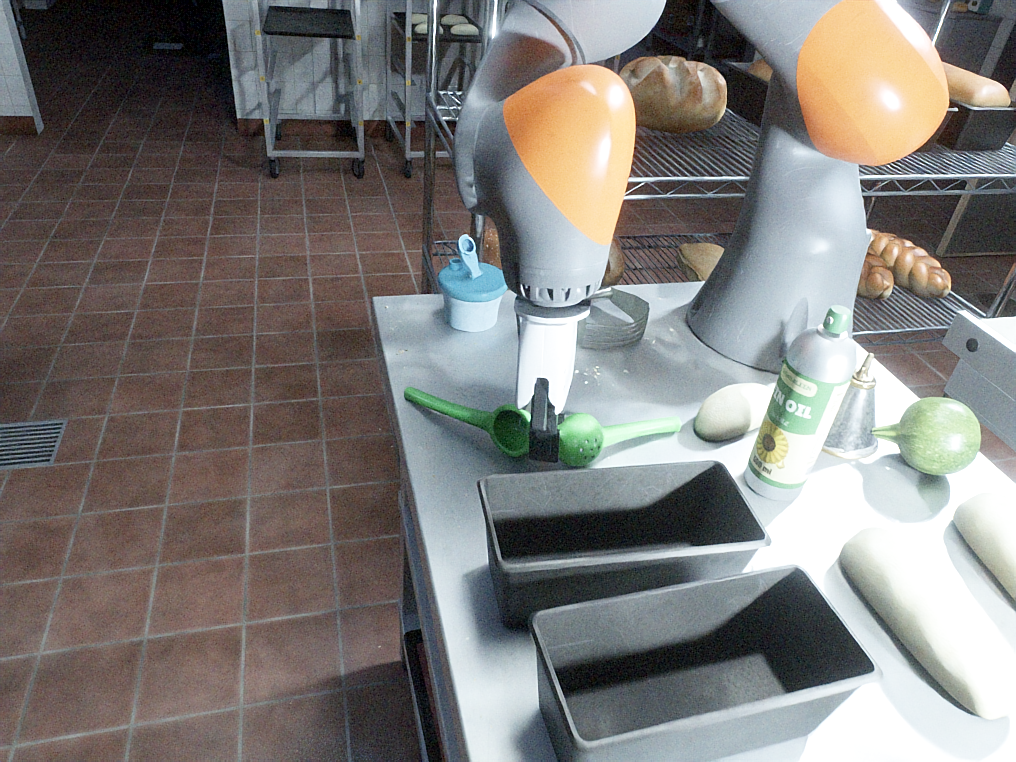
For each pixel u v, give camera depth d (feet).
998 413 3.696
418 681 4.406
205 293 9.101
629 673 2.040
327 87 13.617
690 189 13.464
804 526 2.608
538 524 2.326
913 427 2.793
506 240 2.243
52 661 5.040
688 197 4.150
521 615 2.115
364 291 9.469
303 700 4.965
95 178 11.631
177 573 5.710
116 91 15.290
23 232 9.984
